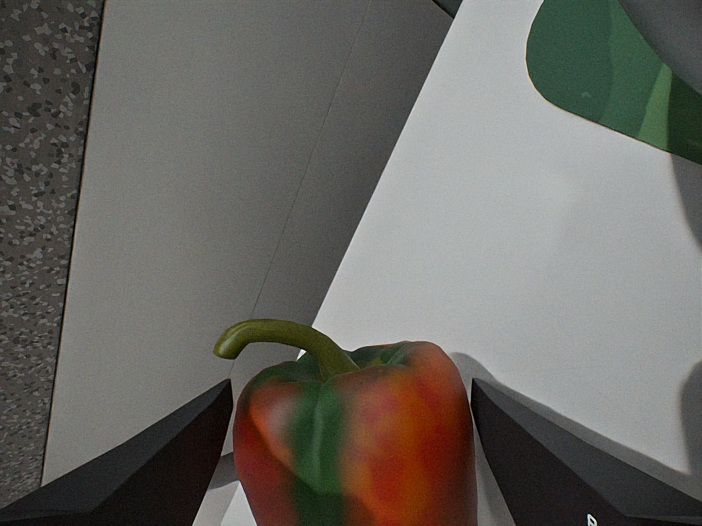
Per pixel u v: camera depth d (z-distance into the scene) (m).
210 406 0.103
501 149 0.131
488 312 0.134
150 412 0.303
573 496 0.073
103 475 0.074
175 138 0.197
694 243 0.097
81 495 0.068
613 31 0.107
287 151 0.243
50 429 0.253
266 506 0.105
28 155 0.164
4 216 0.171
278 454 0.102
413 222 0.156
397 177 0.162
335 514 0.096
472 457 0.106
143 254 0.223
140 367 0.270
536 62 0.121
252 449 0.107
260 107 0.215
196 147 0.206
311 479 0.100
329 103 0.241
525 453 0.088
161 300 0.249
